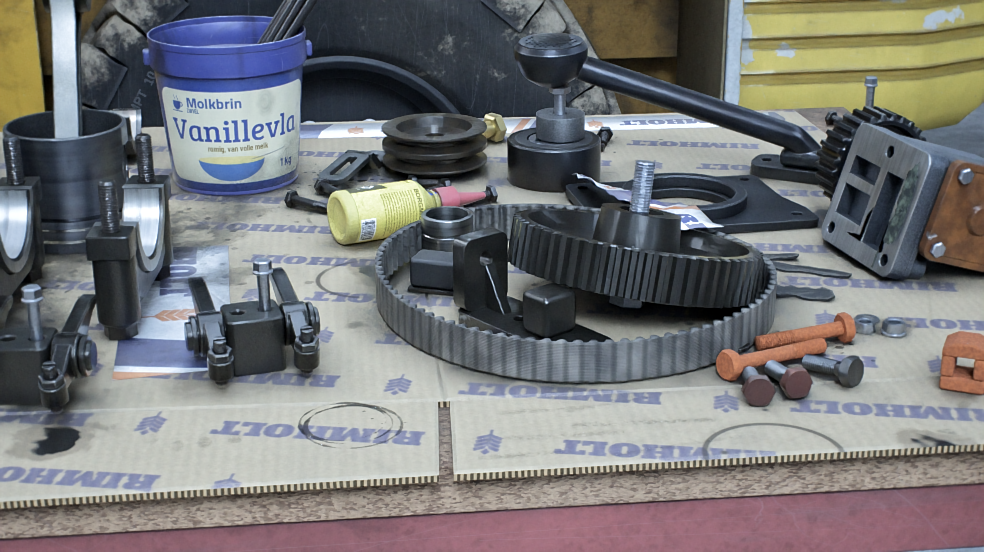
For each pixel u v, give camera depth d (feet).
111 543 2.826
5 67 8.754
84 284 3.663
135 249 3.310
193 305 3.529
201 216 4.133
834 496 2.943
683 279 3.222
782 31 8.541
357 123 5.009
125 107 8.165
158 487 2.723
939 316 3.431
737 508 2.931
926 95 8.799
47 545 2.814
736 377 3.115
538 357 3.098
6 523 2.777
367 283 3.653
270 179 4.321
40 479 2.755
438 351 3.223
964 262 3.610
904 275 3.610
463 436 2.898
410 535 2.881
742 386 3.100
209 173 4.273
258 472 2.771
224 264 3.774
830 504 2.948
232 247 3.899
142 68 8.107
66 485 2.733
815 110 5.179
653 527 2.927
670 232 3.393
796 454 2.827
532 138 4.384
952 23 8.720
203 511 2.807
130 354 3.270
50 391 2.925
